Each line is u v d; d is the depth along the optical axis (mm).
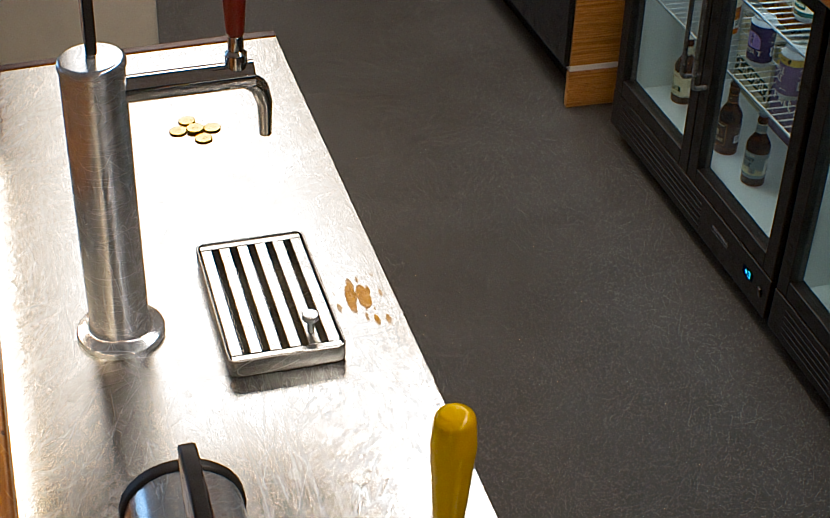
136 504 1053
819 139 2836
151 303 1850
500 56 4304
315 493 1579
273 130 2214
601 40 3953
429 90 4117
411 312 3268
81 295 1860
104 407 1683
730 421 2988
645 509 2773
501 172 3765
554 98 4101
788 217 3033
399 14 4521
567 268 3423
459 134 3919
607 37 3952
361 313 1845
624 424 2975
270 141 2187
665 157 3587
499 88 4139
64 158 2136
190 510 906
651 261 3456
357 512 1557
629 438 2940
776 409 3022
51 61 2387
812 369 2999
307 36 4380
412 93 4100
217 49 2433
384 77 4174
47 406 1681
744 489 2821
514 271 3407
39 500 1553
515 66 4254
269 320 1787
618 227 3571
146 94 1591
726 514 2763
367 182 3708
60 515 1536
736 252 3280
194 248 1953
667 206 3657
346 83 4139
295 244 1922
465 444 940
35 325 1806
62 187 2070
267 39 2467
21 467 1595
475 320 3250
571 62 3969
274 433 1657
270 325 1779
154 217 2012
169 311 1838
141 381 1724
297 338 1760
